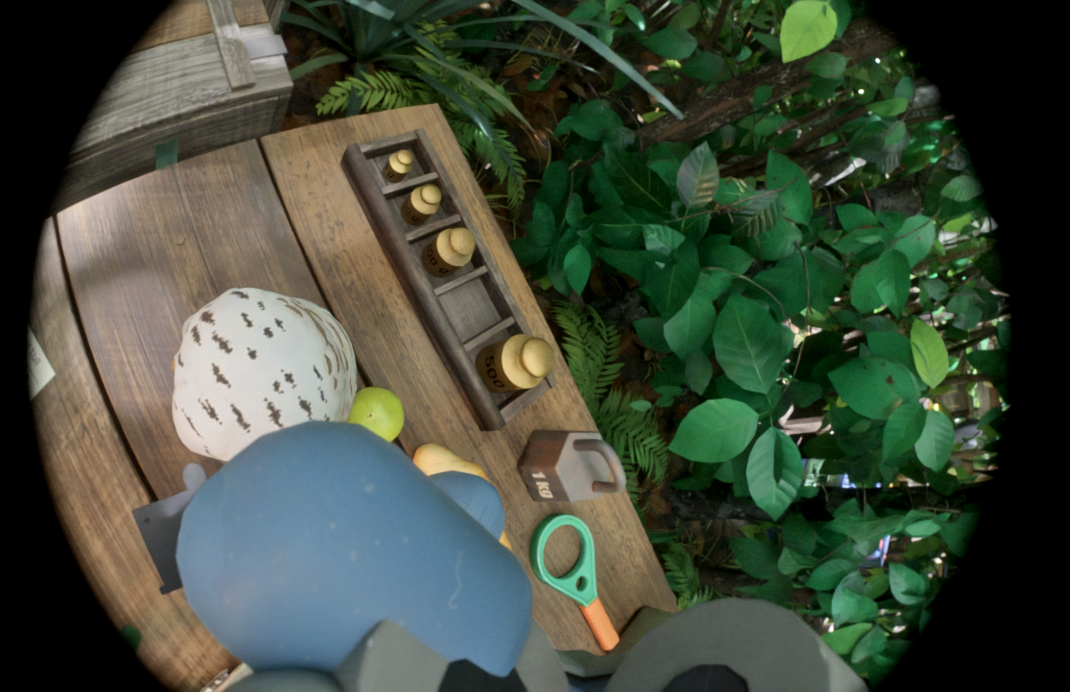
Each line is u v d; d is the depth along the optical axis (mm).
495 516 101
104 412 192
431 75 1161
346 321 296
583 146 1169
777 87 729
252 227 265
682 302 794
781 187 779
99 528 176
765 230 777
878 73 645
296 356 114
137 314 213
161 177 229
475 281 353
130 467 197
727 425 744
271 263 270
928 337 596
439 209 345
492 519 100
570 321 1336
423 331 328
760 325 742
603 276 1630
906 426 585
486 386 336
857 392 675
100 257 200
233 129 500
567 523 360
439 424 323
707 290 848
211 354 101
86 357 190
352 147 290
